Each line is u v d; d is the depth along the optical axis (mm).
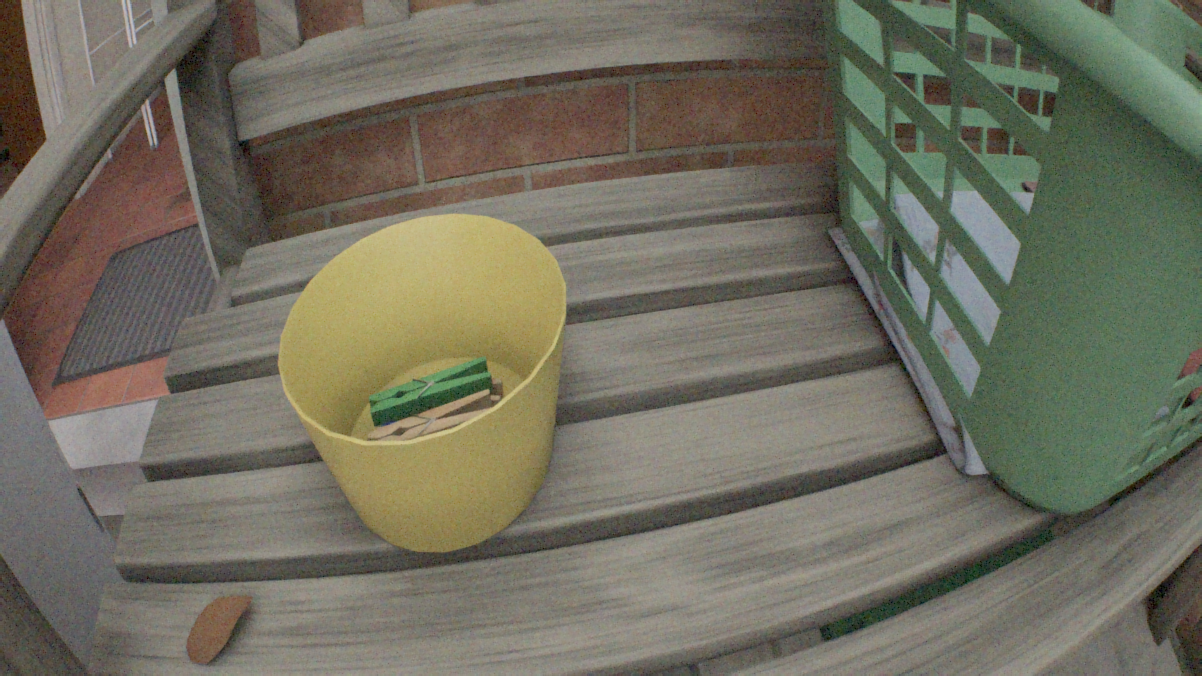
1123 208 181
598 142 684
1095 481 273
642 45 535
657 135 691
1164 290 181
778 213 530
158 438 376
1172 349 197
